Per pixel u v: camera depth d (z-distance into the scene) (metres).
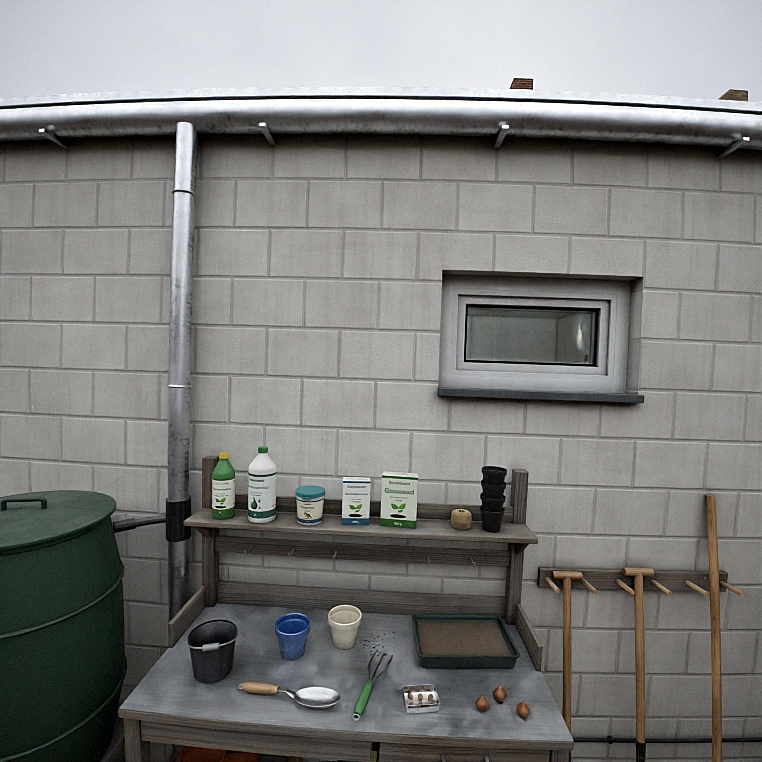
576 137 1.485
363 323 1.600
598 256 1.555
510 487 1.599
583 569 1.585
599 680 1.613
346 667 1.283
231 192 1.602
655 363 1.560
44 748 1.114
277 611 1.572
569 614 1.527
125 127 1.515
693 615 1.588
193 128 1.504
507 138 1.552
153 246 1.622
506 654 1.315
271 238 1.602
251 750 1.085
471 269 1.576
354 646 1.386
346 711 1.109
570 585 1.547
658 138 1.454
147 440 1.651
